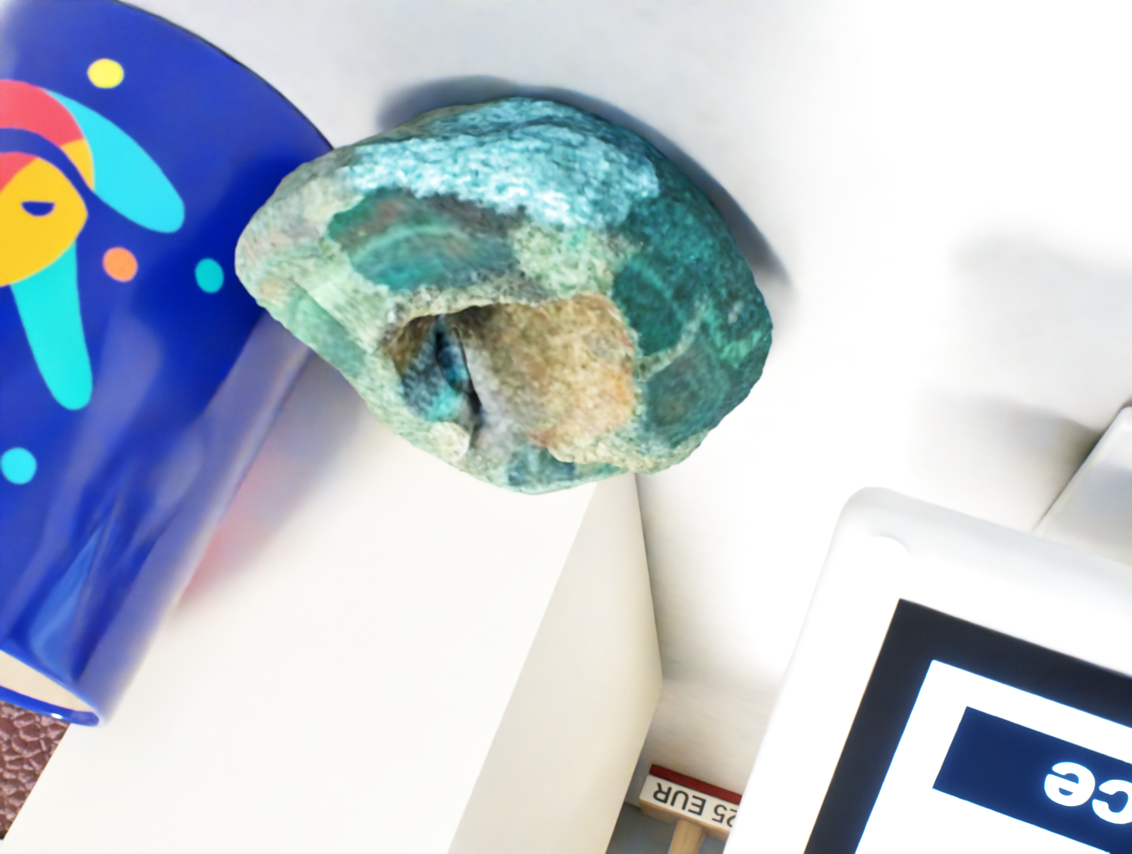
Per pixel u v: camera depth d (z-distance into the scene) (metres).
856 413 0.244
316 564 0.265
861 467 0.260
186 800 0.243
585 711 0.311
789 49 0.173
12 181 0.200
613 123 0.198
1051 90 0.163
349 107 0.220
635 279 0.192
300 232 0.187
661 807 0.519
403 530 0.268
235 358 0.217
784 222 0.204
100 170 0.204
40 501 0.190
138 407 0.202
